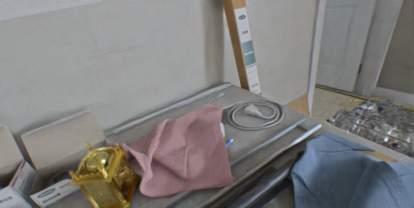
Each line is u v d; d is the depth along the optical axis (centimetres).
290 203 29.5
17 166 40.5
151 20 56.0
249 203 27.9
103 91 56.2
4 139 39.5
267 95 97.2
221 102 61.9
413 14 136.9
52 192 36.7
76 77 51.4
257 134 45.0
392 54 155.4
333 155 35.4
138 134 53.7
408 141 97.3
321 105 176.8
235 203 27.9
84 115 46.9
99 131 47.3
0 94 44.7
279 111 51.8
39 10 43.0
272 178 30.5
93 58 51.8
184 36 63.0
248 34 63.1
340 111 121.4
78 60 50.2
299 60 100.6
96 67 53.0
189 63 67.5
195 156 41.2
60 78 49.6
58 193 37.4
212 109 53.5
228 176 33.5
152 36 57.7
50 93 49.7
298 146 39.5
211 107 54.3
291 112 50.4
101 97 56.5
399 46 149.9
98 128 47.4
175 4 57.8
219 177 34.0
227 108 57.9
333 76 190.9
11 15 41.0
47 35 45.3
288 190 31.4
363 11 150.8
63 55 48.2
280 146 40.4
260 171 35.6
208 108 54.1
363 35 157.0
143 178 34.7
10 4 40.4
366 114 117.8
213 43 69.7
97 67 53.1
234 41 64.3
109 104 58.4
